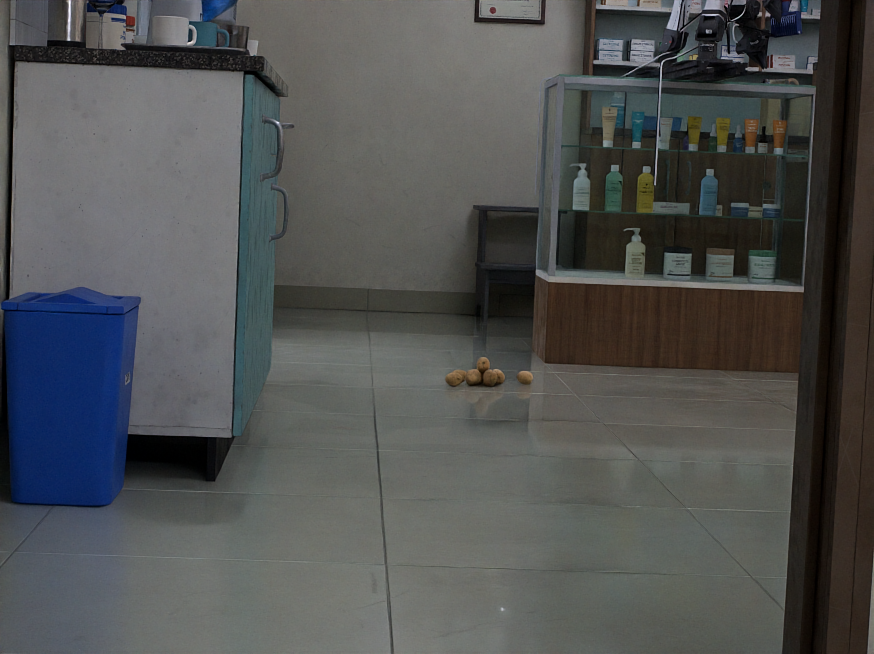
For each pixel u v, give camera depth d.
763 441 4.544
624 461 4.124
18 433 3.292
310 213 8.190
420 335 7.088
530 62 8.173
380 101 8.161
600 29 8.155
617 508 3.529
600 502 3.587
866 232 1.678
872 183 1.674
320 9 8.115
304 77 8.137
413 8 8.131
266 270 4.410
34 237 3.578
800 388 1.845
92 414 3.292
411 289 8.239
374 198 8.197
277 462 3.904
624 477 3.902
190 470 3.755
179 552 2.963
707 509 3.566
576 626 2.585
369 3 8.121
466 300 8.243
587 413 4.943
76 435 3.296
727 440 4.534
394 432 4.426
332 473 3.793
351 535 3.159
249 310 3.741
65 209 3.576
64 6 3.584
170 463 3.832
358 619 2.573
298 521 3.264
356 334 7.011
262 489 3.570
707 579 2.931
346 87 8.149
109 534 3.082
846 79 1.714
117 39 3.952
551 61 8.177
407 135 8.178
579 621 2.615
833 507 1.703
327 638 2.462
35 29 3.763
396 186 8.196
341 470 3.836
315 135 8.161
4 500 3.343
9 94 3.573
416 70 8.155
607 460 4.128
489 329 7.497
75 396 3.286
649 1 8.057
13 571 2.777
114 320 3.274
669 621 2.639
